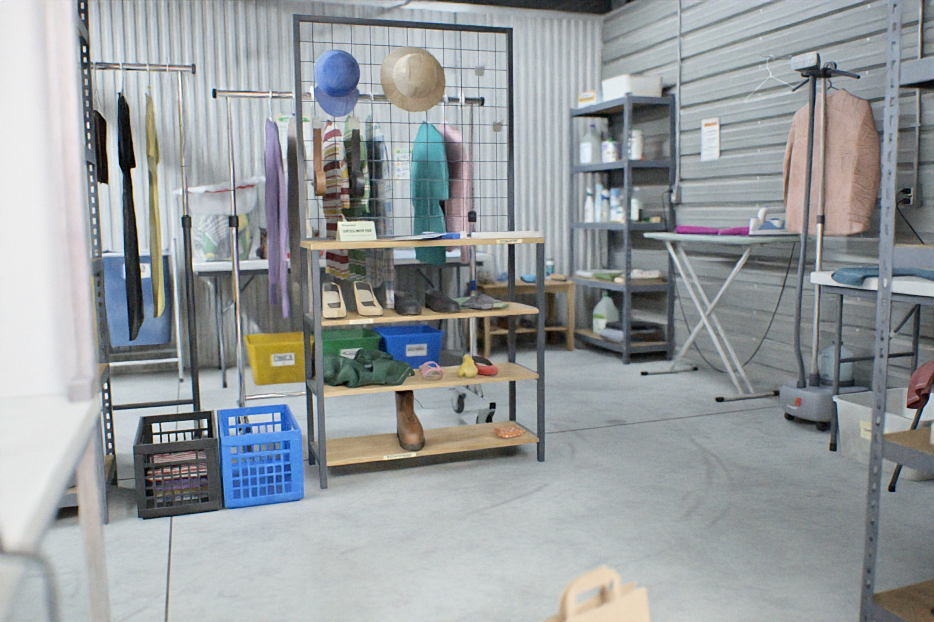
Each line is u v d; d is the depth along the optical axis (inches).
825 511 103.51
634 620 56.77
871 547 69.51
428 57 123.17
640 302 223.92
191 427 150.08
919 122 133.34
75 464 45.64
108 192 196.96
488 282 217.11
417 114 220.24
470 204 144.56
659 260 213.60
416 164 146.69
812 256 160.31
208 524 102.51
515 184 231.85
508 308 125.07
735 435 139.51
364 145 141.39
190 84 200.41
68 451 41.37
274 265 131.36
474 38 223.68
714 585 83.72
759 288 177.29
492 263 232.16
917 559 88.47
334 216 134.98
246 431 126.68
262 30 204.78
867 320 147.77
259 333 213.18
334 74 115.11
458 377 123.40
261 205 209.33
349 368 117.29
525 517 103.69
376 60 214.97
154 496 103.91
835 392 127.98
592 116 229.56
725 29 182.07
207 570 89.05
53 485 36.87
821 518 101.19
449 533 98.85
